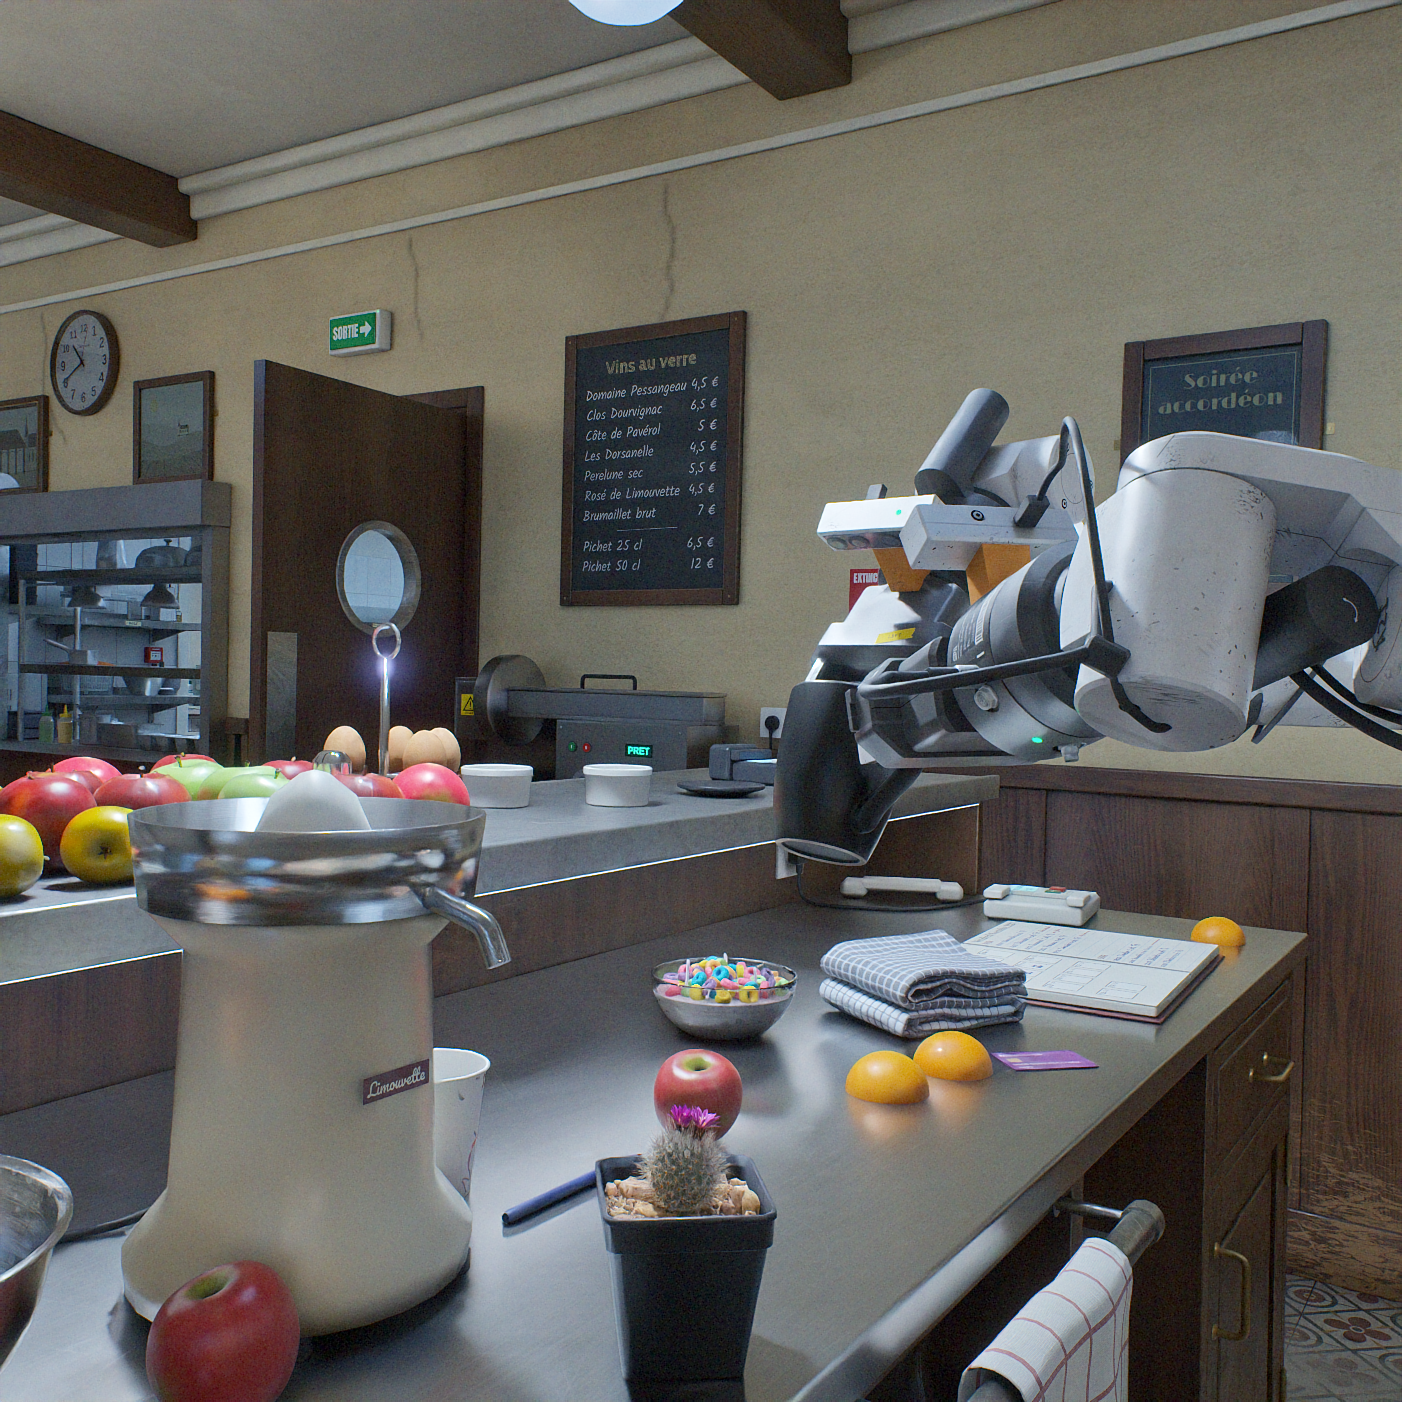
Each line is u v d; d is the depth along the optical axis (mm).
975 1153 1031
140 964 1170
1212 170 3015
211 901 696
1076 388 3180
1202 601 515
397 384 4389
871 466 3469
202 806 835
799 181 3579
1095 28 3155
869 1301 782
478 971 1534
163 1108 1091
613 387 3895
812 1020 1415
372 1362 702
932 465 945
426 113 4193
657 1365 687
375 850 706
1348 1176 2879
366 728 3894
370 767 3913
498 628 4161
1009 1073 1243
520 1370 697
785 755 854
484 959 708
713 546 3712
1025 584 597
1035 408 3234
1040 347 3226
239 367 4811
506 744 3869
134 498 4936
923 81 3387
